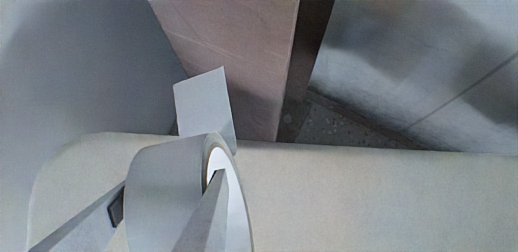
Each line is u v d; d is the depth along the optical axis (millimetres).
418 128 1155
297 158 476
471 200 457
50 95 739
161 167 171
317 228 458
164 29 439
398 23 708
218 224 131
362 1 702
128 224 159
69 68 763
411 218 456
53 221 466
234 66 452
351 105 1271
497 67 646
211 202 136
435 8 604
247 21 326
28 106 688
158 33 1029
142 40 974
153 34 1009
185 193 159
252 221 462
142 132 1159
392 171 469
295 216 462
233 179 231
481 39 604
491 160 470
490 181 461
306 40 883
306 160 475
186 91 263
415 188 463
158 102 1180
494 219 450
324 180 470
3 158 664
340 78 1104
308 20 793
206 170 172
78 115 851
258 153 479
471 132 967
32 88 682
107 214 153
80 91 826
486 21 553
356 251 451
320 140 1308
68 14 696
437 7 599
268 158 477
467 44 642
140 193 164
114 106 974
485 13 537
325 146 488
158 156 178
